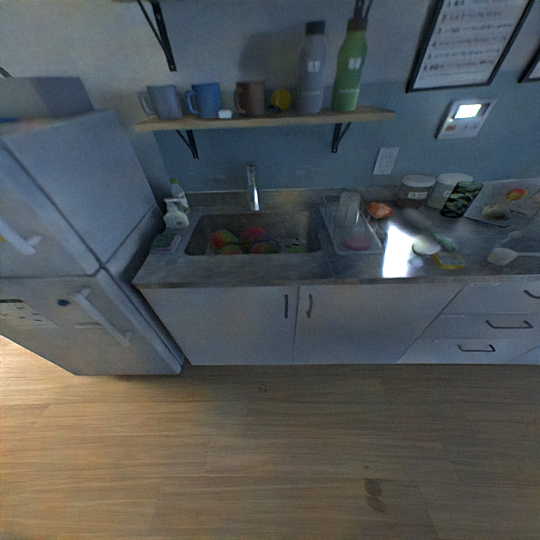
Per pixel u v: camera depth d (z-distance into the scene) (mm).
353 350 1147
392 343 1090
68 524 936
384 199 1153
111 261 788
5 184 500
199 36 762
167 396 1261
